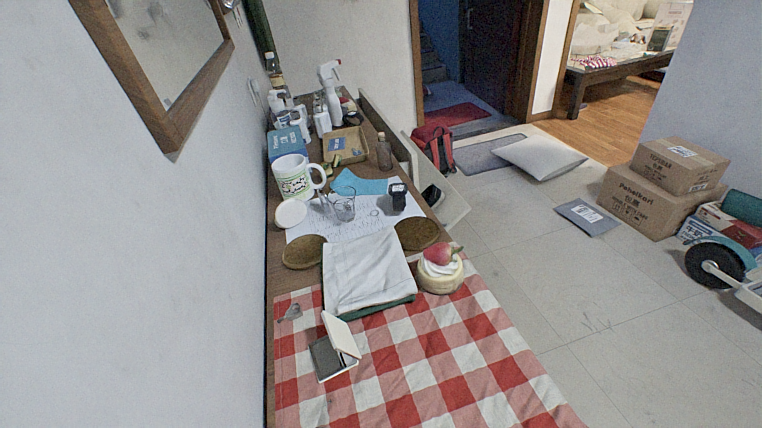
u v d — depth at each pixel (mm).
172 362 273
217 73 635
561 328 1400
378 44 2240
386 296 494
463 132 2997
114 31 294
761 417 1060
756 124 1450
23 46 210
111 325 219
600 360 1274
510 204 2104
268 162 983
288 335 499
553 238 1820
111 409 200
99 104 272
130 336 234
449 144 2306
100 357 203
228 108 723
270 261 636
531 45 2616
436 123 2315
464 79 4129
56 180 207
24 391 154
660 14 2868
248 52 1326
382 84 2412
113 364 212
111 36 288
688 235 1643
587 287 1542
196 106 460
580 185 2165
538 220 1951
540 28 2480
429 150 2250
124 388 215
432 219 673
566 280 1589
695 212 1604
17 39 206
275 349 482
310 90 2294
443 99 3744
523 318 1461
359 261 574
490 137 2863
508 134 2865
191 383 292
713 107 1590
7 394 146
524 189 2209
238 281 486
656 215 1650
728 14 1435
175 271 319
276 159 771
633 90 3279
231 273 467
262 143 1056
